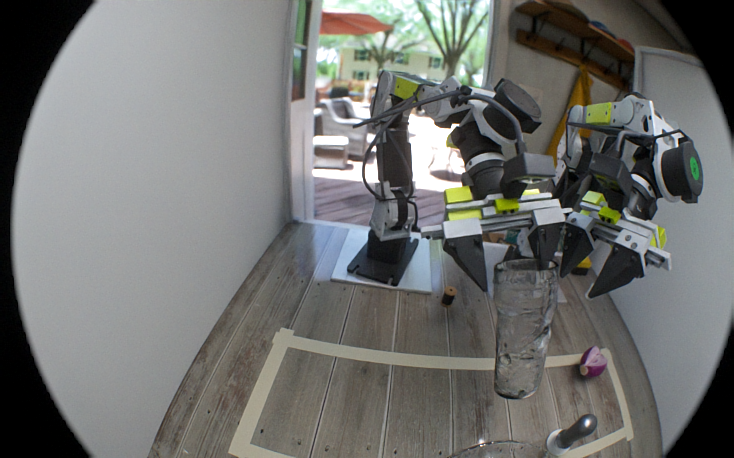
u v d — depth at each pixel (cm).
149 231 29.8
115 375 19.9
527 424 34.8
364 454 31.5
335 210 252.8
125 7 11.1
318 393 40.3
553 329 54.4
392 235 66.1
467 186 31.9
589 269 76.2
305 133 141.5
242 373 40.9
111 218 22.0
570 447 28.1
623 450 21.7
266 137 62.3
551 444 29.3
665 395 25.4
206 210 43.8
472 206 31.4
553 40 103.8
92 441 8.6
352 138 359.2
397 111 35.4
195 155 37.9
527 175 24.0
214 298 48.7
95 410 12.9
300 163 143.0
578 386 39.9
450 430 35.5
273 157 68.5
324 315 55.7
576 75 111.4
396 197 61.2
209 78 35.5
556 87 118.6
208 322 46.4
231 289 55.5
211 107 38.7
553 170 24.0
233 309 53.3
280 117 67.4
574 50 103.3
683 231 34.6
